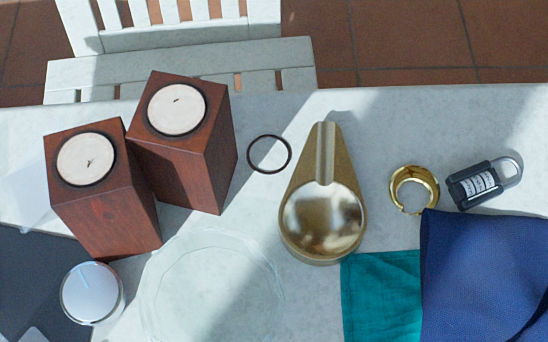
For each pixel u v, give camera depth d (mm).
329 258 434
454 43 1416
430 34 1428
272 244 461
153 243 443
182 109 378
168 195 457
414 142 497
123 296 432
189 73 864
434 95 517
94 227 391
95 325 425
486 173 465
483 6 1467
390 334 429
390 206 473
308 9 1465
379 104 513
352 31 1434
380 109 511
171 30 866
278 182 484
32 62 1417
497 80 1368
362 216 448
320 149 475
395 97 516
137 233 419
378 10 1462
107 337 432
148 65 872
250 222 469
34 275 450
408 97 516
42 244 461
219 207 458
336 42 1420
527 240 447
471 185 460
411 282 445
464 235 442
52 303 440
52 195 353
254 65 868
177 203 469
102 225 392
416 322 432
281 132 503
